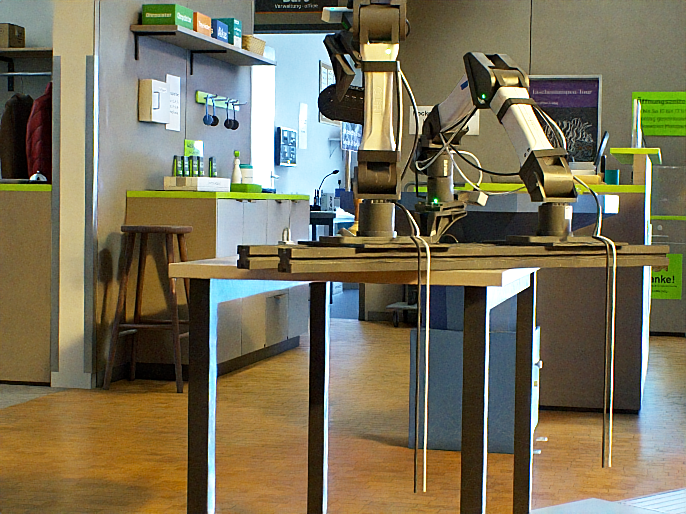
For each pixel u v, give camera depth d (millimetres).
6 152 8427
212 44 7360
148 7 6867
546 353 6004
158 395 6281
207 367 2584
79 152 6437
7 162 8430
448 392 4988
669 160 9852
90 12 6401
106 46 6537
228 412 5814
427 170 3111
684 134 9819
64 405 5937
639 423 5691
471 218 4706
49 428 5344
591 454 4968
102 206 6536
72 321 6474
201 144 7876
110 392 6354
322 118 13921
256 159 11222
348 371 7272
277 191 12454
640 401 5925
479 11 10106
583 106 9963
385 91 2441
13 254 6527
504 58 2929
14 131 8459
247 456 4826
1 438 5108
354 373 7192
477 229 4795
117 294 6741
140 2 6940
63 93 6444
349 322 10199
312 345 3469
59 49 6440
